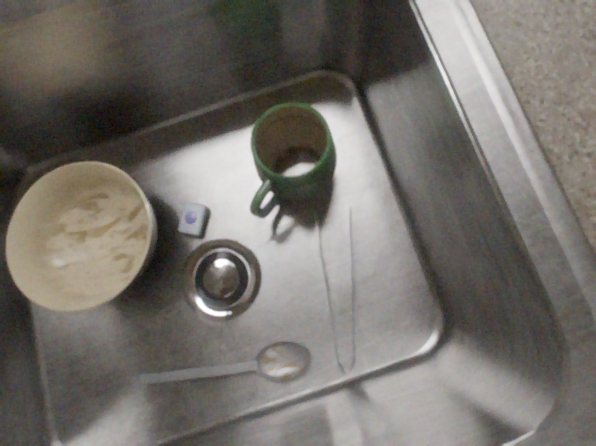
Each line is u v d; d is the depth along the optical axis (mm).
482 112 241
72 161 454
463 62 249
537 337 233
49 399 400
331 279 405
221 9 331
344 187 425
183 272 416
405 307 394
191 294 411
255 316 403
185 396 391
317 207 422
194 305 408
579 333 211
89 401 397
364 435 266
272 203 397
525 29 253
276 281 409
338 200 422
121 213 428
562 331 212
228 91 440
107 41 325
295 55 417
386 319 393
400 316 393
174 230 428
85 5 289
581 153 234
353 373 385
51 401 399
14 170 439
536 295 223
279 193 373
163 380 387
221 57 385
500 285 261
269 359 391
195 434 380
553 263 219
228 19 343
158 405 391
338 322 396
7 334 384
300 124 402
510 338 265
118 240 424
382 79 361
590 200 228
